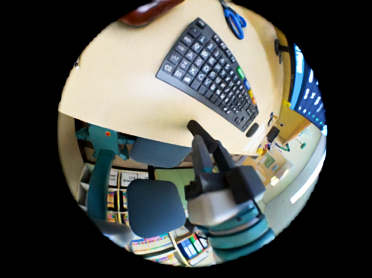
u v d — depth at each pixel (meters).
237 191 0.059
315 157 0.995
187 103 0.174
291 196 1.197
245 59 0.156
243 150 0.607
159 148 0.535
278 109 0.582
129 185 0.358
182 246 0.478
